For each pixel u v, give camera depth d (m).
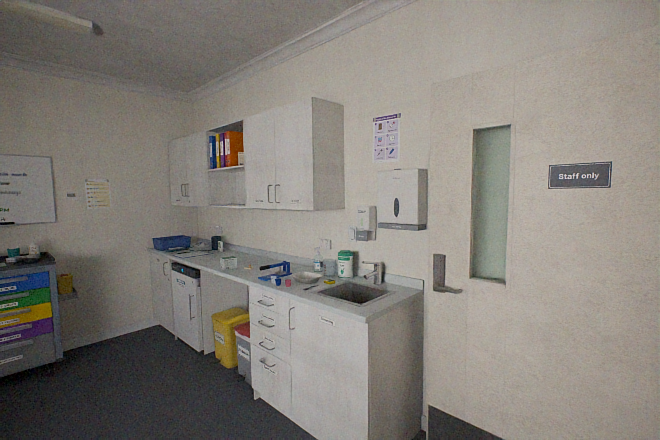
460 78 1.567
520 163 1.418
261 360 2.204
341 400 1.702
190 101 3.877
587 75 1.243
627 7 1.275
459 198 1.610
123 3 2.012
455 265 1.648
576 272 1.309
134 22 2.233
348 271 2.192
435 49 1.815
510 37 1.559
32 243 2.812
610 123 1.208
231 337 2.735
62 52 2.682
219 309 3.048
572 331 1.331
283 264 2.327
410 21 1.907
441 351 1.732
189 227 3.955
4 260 2.700
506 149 1.604
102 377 2.648
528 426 1.468
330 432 1.777
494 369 1.552
